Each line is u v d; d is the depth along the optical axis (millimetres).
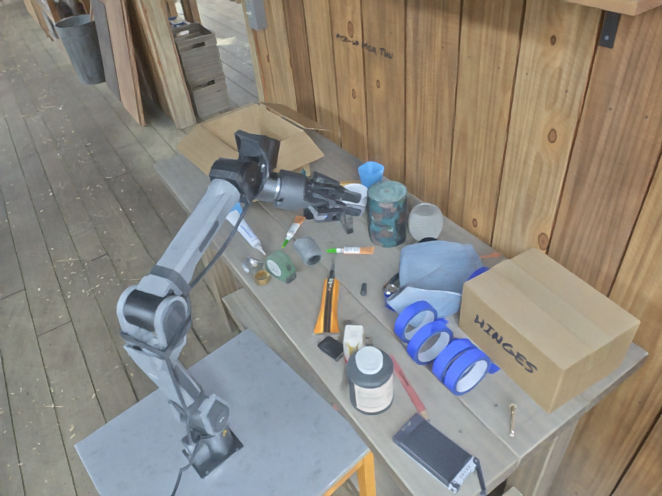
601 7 695
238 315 2069
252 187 887
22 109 4600
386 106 1505
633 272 1017
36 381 2196
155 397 1131
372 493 1119
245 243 1438
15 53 5971
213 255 2021
